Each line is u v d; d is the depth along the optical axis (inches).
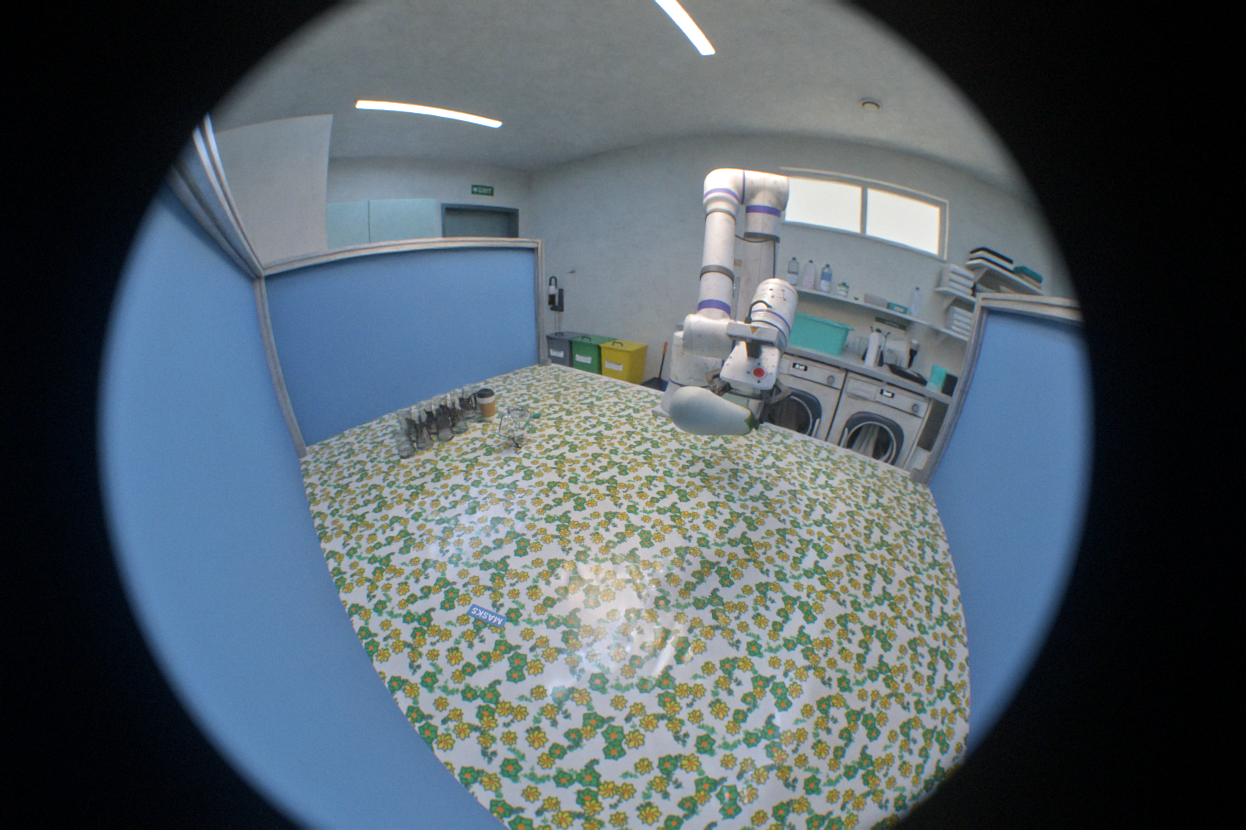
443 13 17.77
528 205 130.86
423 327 45.42
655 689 13.79
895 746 6.42
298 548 12.82
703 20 22.26
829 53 19.56
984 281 38.31
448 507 27.10
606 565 22.24
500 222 129.38
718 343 27.12
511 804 7.58
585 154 100.62
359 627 15.10
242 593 4.32
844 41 14.51
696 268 98.62
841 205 62.81
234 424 8.98
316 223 28.89
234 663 2.35
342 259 31.07
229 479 6.63
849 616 15.91
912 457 57.64
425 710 11.45
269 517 9.98
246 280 17.09
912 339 61.73
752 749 9.71
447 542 23.32
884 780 4.86
